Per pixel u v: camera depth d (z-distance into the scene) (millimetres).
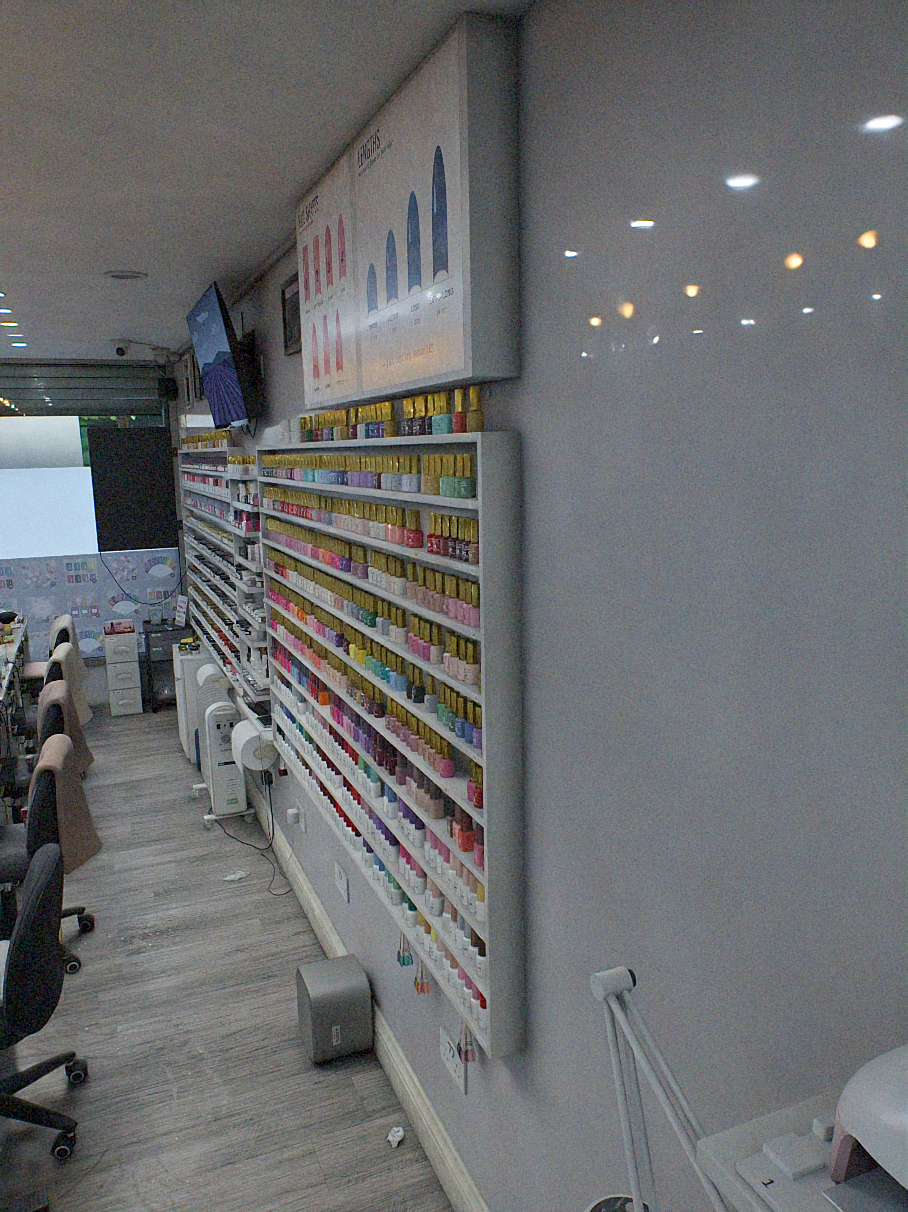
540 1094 1689
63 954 3171
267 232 2753
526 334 1479
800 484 947
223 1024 2887
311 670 2837
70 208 2436
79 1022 2914
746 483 1023
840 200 867
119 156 2022
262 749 3765
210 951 3311
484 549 1536
